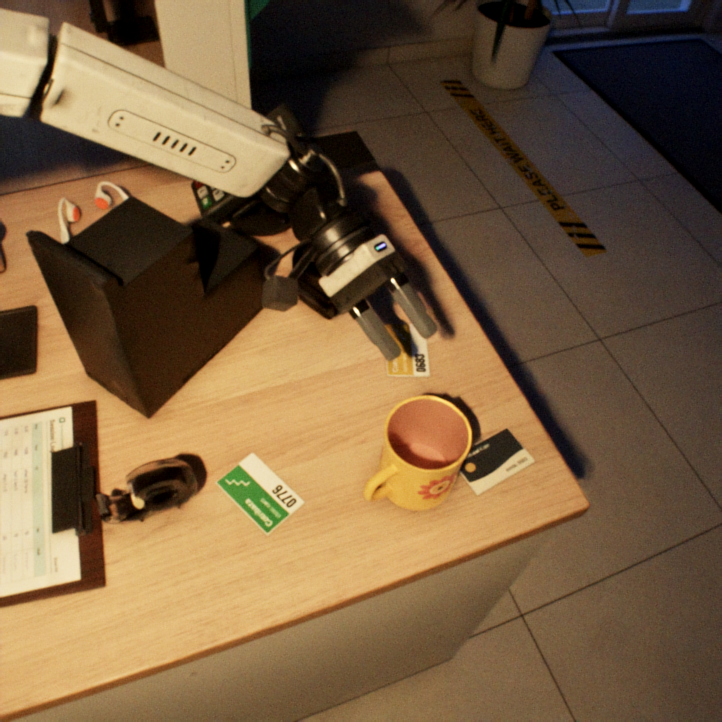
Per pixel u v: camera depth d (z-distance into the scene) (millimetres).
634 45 3014
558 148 2416
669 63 2932
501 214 2152
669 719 1243
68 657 582
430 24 2639
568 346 1824
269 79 2563
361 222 590
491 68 2574
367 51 2624
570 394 1723
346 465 727
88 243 614
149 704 695
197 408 758
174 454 720
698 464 1616
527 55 2506
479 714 1235
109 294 574
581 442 1634
